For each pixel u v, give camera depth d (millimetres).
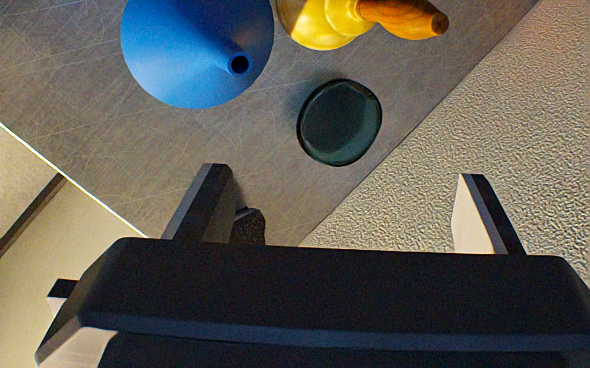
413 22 291
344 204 502
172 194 440
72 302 103
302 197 483
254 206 470
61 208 1111
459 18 469
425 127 495
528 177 380
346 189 496
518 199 375
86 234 906
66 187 1187
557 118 395
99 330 91
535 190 369
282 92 439
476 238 143
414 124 495
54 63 369
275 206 477
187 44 340
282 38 422
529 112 419
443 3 458
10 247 1220
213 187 155
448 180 433
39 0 348
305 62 436
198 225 136
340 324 90
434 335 88
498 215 141
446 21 284
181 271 101
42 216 1181
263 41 393
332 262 104
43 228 1115
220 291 97
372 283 99
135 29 366
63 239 975
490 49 493
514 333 87
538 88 428
